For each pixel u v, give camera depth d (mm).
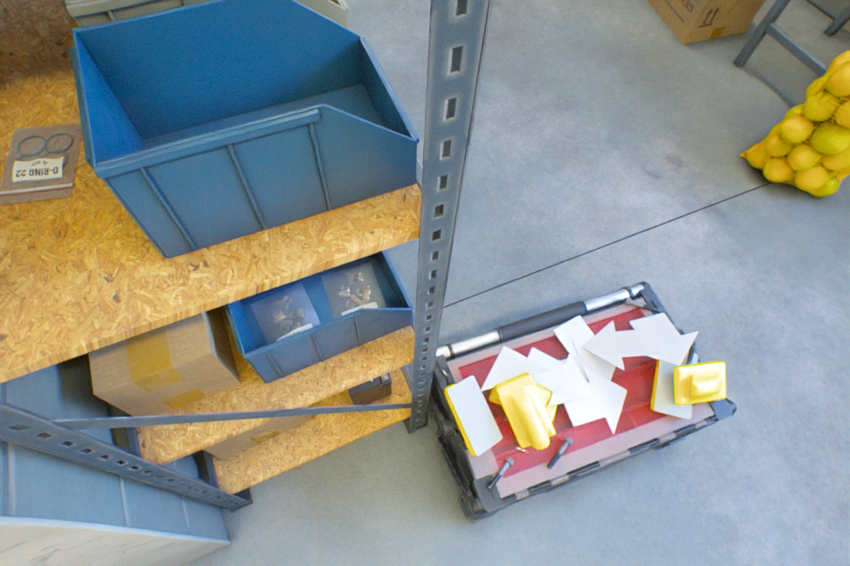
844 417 1237
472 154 1596
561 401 971
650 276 1405
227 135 358
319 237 464
